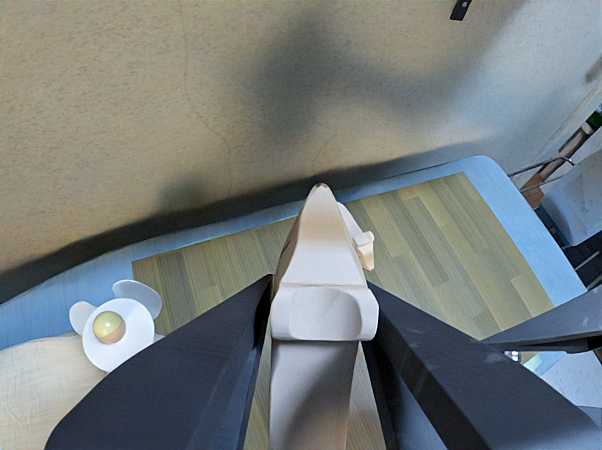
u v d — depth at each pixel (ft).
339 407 0.305
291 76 1.208
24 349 0.942
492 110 1.980
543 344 0.355
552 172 6.087
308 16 1.014
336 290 0.250
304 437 0.302
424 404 0.185
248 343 0.244
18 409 0.863
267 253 1.397
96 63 0.855
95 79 0.895
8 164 0.970
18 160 0.980
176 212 1.632
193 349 0.196
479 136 2.220
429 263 1.481
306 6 0.979
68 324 1.113
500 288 1.460
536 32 1.453
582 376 1.720
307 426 0.302
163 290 1.246
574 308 0.318
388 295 0.296
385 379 0.265
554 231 5.612
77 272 1.227
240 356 0.219
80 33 0.759
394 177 1.746
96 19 0.750
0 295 1.546
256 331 0.275
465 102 1.790
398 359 0.228
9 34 0.663
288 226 1.482
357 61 1.261
